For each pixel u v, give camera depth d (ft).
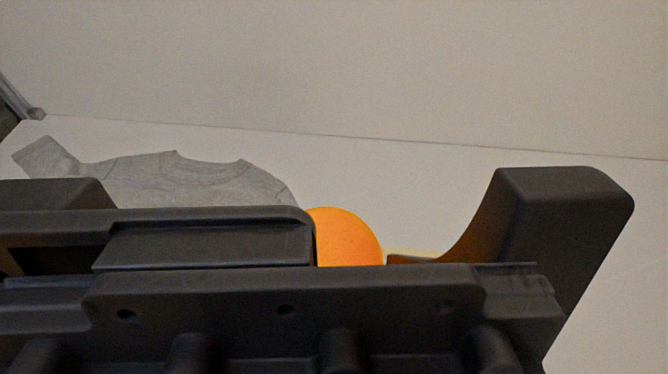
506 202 0.209
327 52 1.695
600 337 1.435
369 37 1.611
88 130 2.188
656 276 1.579
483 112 1.858
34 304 0.165
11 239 0.173
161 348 0.165
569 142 1.944
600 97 1.706
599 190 0.197
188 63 1.842
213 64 1.828
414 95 1.827
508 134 1.952
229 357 0.170
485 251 0.239
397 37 1.595
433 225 1.752
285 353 0.170
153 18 1.667
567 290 0.239
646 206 1.791
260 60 1.775
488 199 0.231
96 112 2.212
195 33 1.702
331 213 0.572
